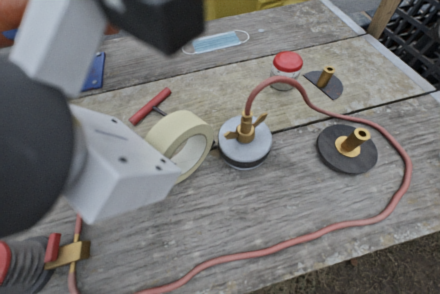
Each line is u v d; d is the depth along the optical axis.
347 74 0.418
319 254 0.252
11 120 0.072
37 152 0.079
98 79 0.440
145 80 0.442
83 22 0.091
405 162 0.305
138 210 0.293
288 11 0.563
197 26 0.089
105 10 0.091
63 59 0.094
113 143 0.150
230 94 0.405
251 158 0.284
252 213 0.282
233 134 0.273
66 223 0.289
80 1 0.086
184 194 0.302
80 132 0.117
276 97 0.394
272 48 0.478
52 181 0.087
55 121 0.087
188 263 0.254
